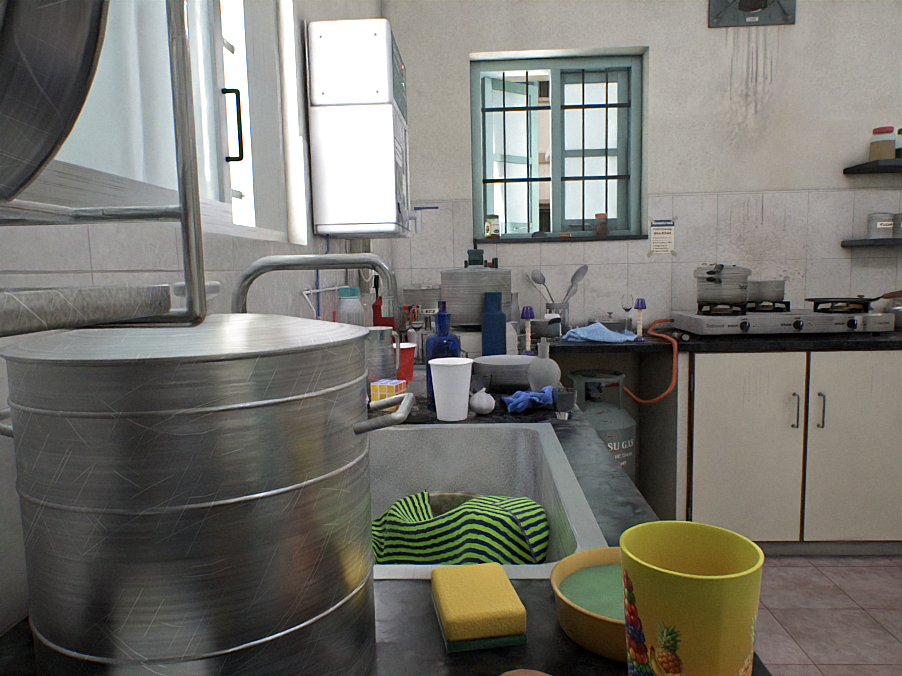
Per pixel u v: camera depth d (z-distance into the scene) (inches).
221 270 40.60
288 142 60.13
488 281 78.13
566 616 20.45
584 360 121.04
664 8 113.57
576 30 114.63
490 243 119.12
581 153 123.78
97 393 14.19
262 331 16.41
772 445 97.23
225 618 15.10
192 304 12.49
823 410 94.91
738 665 14.37
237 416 14.81
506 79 139.65
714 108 115.04
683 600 14.08
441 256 119.78
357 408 17.93
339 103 61.77
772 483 97.86
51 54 9.52
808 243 116.57
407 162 73.92
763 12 112.47
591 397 110.49
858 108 113.95
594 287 119.15
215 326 16.45
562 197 124.89
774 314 102.47
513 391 60.50
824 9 112.41
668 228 117.32
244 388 14.84
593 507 31.73
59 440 14.57
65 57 9.66
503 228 128.59
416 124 117.66
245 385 14.84
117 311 10.41
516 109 121.62
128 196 33.70
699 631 14.09
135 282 30.39
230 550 15.00
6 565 21.84
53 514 14.93
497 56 118.19
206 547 14.80
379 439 48.33
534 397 52.31
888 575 92.95
